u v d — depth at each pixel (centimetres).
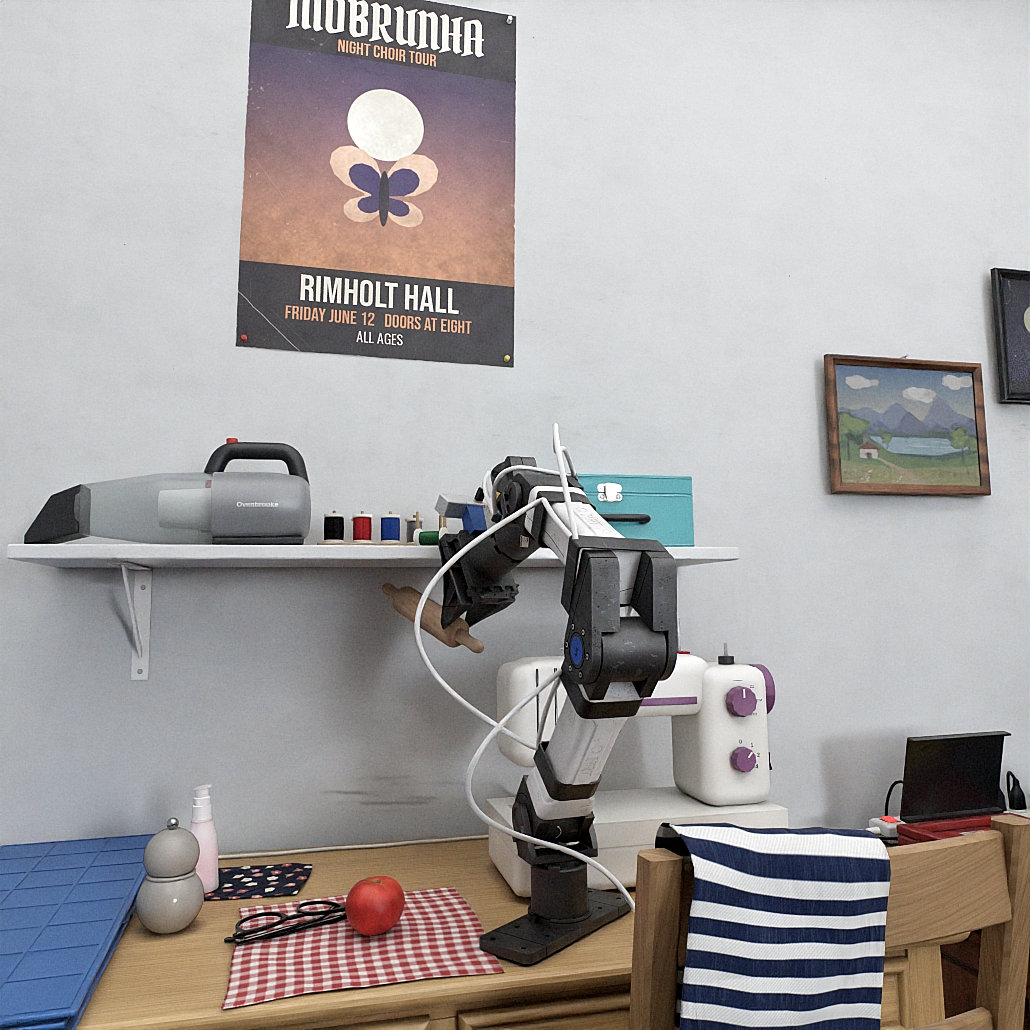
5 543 122.7
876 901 65.0
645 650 77.2
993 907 71.1
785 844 64.6
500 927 88.6
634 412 148.1
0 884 101.0
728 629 147.5
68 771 121.2
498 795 134.9
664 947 63.3
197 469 130.0
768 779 111.1
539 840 88.3
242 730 127.2
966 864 70.3
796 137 162.6
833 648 151.8
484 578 107.9
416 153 144.1
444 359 141.1
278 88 139.9
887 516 157.5
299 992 76.4
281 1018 74.8
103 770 122.2
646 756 141.4
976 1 177.0
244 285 134.9
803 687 149.5
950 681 156.6
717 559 125.7
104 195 131.5
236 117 137.8
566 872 88.9
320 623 131.6
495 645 137.6
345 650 132.0
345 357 137.4
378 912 87.6
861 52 168.6
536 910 89.7
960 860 70.1
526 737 104.4
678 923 63.5
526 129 149.6
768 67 163.0
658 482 126.4
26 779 119.8
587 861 87.0
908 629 155.8
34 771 120.2
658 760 141.8
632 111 155.0
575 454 144.6
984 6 177.3
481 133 147.3
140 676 124.3
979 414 161.2
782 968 62.2
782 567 151.3
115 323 129.7
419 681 134.1
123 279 130.8
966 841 70.8
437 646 135.4
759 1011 60.8
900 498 158.7
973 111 173.4
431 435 139.2
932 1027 71.1
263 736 127.8
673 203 154.7
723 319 154.3
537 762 90.7
